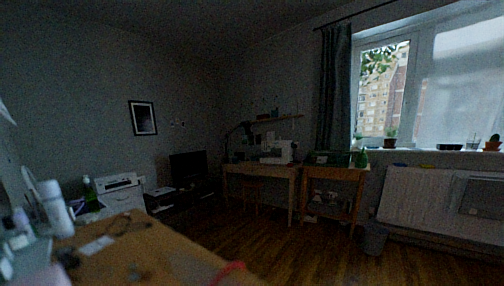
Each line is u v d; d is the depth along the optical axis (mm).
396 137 1580
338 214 1698
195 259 334
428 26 1195
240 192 3021
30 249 396
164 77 2029
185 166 2224
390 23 1258
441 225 1276
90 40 1436
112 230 480
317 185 2077
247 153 2696
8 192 746
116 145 1763
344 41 1367
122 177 1511
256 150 2566
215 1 1363
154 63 1909
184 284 276
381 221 1594
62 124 1406
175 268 314
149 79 1901
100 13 1341
